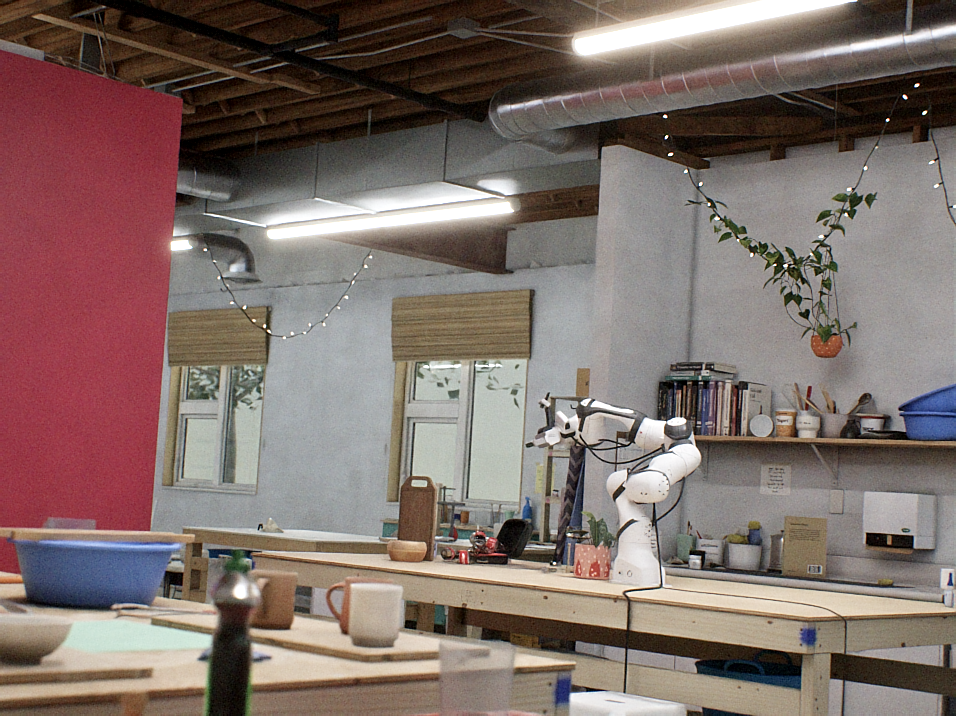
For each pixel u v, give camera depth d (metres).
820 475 7.583
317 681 2.237
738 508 7.897
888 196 7.479
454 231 12.419
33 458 6.681
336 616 2.788
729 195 8.136
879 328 7.440
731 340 8.033
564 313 12.343
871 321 7.474
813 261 6.955
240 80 8.858
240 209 10.087
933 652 6.411
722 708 4.349
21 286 6.651
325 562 5.527
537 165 8.236
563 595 4.745
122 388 7.013
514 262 12.866
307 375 14.501
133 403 7.054
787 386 7.767
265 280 15.194
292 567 5.658
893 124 7.517
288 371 14.705
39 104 6.728
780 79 6.553
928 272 7.290
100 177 6.946
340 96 9.083
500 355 12.761
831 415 7.339
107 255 6.966
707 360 8.126
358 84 7.903
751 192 8.040
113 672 2.101
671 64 6.920
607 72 7.192
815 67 6.413
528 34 7.679
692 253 8.249
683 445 5.392
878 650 6.585
